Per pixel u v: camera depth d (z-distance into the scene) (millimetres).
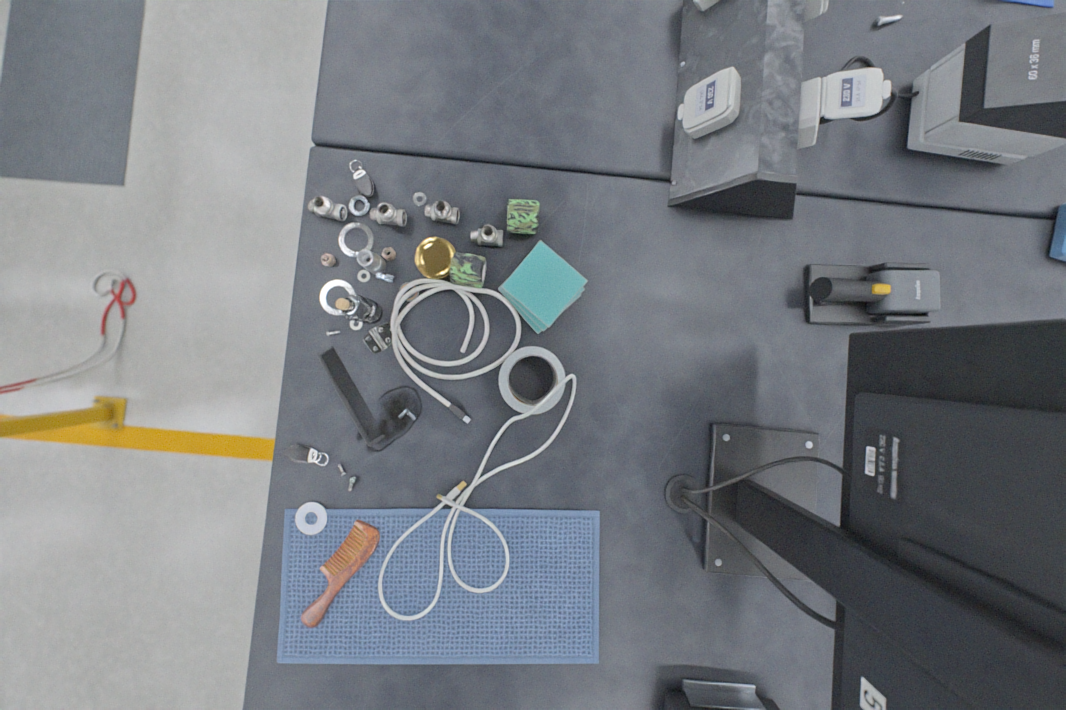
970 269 592
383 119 583
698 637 557
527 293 541
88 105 1575
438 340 569
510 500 561
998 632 253
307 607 538
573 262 579
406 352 567
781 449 561
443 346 569
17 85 1572
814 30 605
